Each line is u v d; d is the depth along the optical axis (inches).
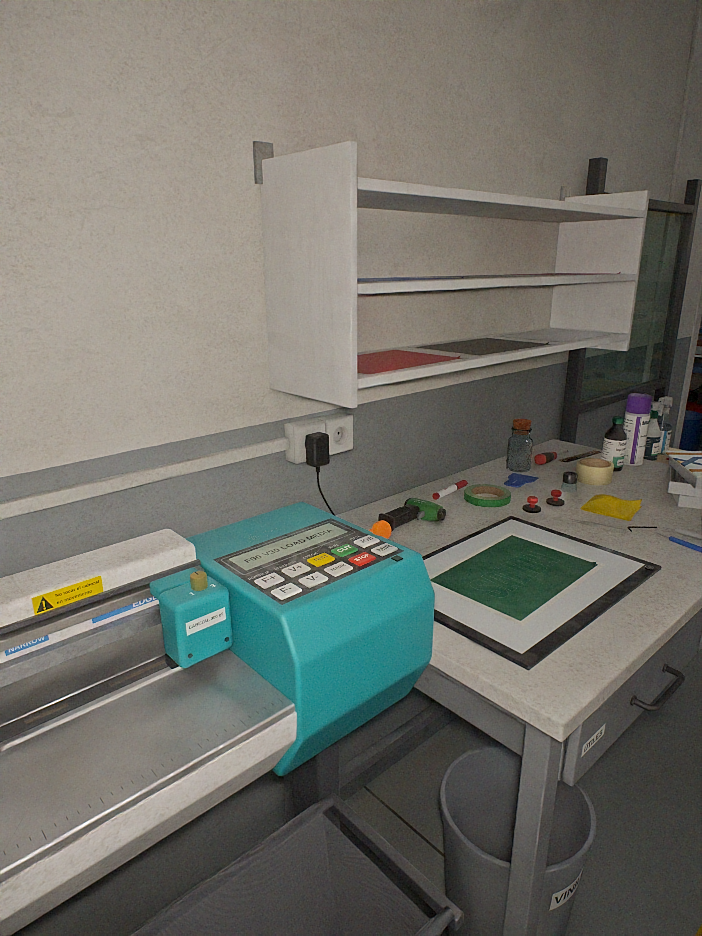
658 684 43.27
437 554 48.02
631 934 54.77
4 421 36.61
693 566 46.49
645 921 55.85
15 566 39.01
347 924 36.32
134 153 37.97
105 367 39.89
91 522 41.70
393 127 51.19
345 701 28.52
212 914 31.15
